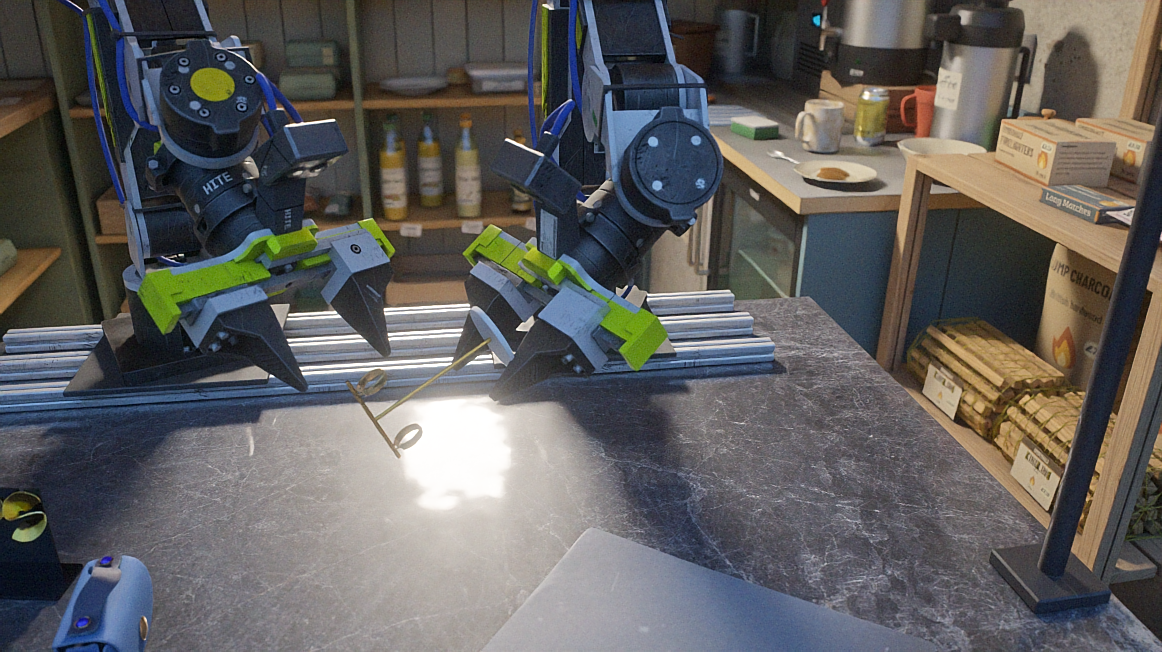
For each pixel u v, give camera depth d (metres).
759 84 2.510
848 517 0.722
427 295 2.813
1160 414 1.057
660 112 0.575
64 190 2.505
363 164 2.605
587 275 0.611
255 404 0.874
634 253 0.626
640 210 0.602
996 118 1.745
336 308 0.653
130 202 0.842
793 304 1.121
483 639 0.595
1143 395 1.046
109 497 0.730
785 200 1.641
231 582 0.640
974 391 1.488
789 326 1.060
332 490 0.746
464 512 0.722
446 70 2.840
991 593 0.641
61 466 0.769
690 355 0.954
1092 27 1.680
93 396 0.861
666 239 2.620
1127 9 1.590
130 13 0.649
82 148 2.492
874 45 2.019
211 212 0.596
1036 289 1.749
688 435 0.834
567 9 0.815
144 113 0.591
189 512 0.714
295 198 0.599
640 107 0.638
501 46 2.839
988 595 0.639
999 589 0.645
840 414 0.873
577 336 0.582
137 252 0.835
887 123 2.058
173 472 0.765
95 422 0.837
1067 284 1.530
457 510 0.724
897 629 0.608
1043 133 1.384
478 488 0.752
